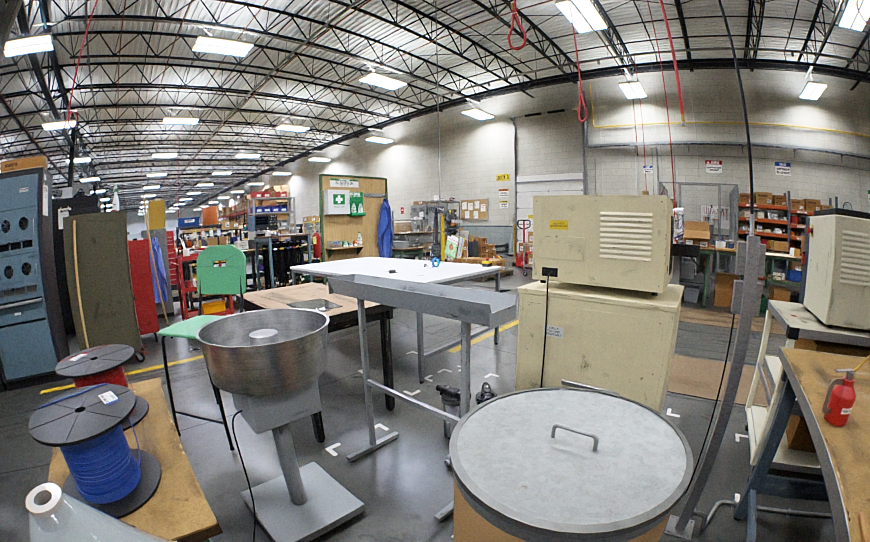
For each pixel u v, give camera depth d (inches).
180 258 132.26
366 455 66.39
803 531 24.97
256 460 61.13
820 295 36.20
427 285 55.91
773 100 223.75
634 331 50.39
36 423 14.30
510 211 473.40
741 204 259.51
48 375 71.74
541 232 60.72
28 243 64.14
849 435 13.21
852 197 177.52
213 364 36.02
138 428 29.45
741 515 34.53
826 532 21.33
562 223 57.78
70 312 123.51
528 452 25.82
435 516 48.21
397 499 53.68
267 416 39.86
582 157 393.37
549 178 424.66
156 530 16.80
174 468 24.65
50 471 17.05
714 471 48.60
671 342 47.89
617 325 52.26
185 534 17.48
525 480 22.46
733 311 34.29
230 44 199.92
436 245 141.27
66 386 73.17
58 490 5.04
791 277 191.22
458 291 51.77
